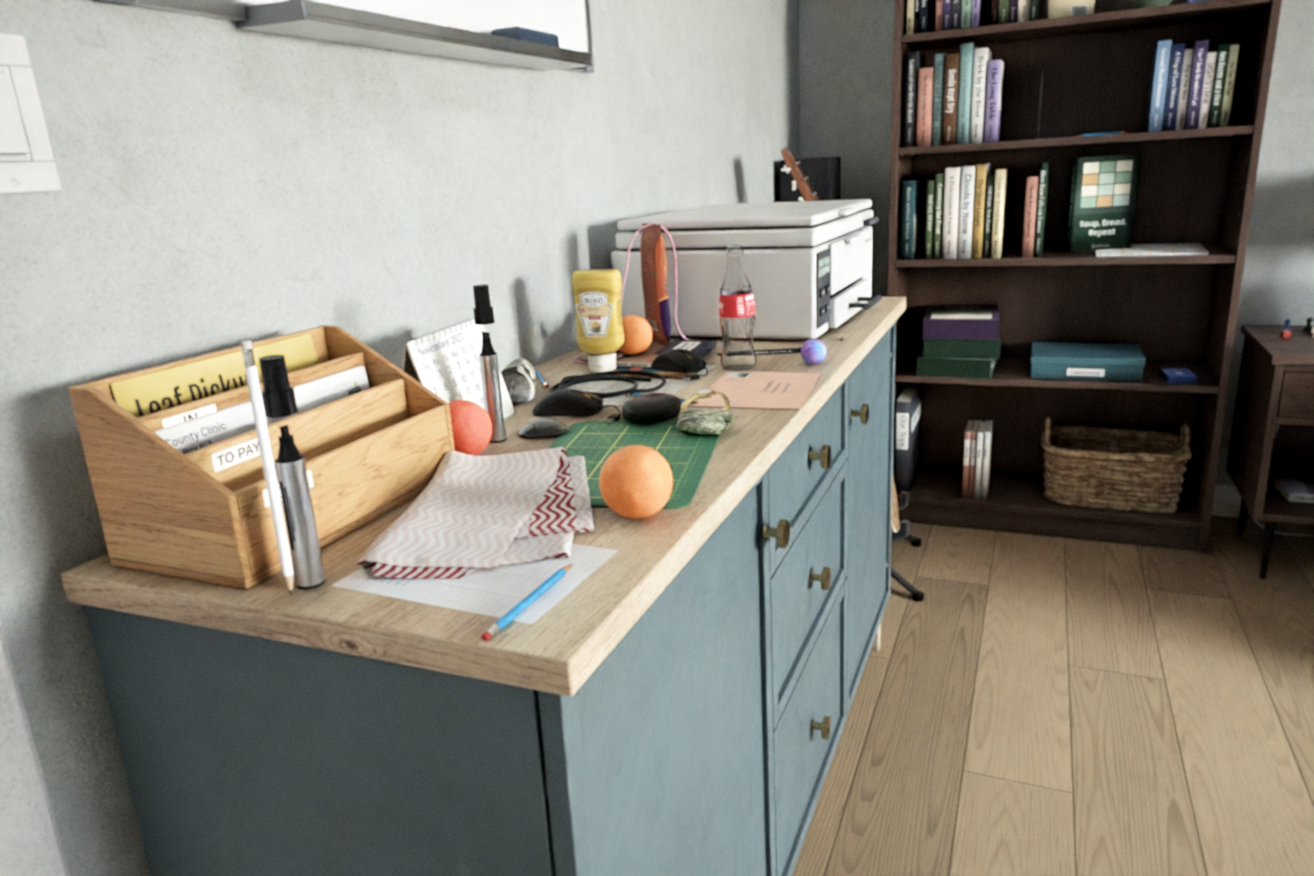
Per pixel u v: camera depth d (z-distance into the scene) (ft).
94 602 2.414
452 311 4.059
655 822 2.591
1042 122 8.487
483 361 3.280
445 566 2.303
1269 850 4.791
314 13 2.840
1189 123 7.360
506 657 1.920
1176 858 4.762
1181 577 7.712
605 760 2.245
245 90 2.960
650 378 4.158
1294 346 7.241
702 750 2.945
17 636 2.406
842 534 4.903
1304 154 7.896
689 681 2.786
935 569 8.083
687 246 4.944
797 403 3.644
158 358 2.727
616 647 2.206
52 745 2.512
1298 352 7.046
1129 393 8.849
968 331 8.363
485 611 2.085
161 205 2.707
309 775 2.340
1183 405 8.702
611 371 4.338
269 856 2.501
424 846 2.247
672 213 5.516
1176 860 4.750
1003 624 7.108
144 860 2.801
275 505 2.148
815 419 4.176
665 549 2.364
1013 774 5.433
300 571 2.238
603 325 4.352
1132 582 7.668
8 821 2.371
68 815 2.569
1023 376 8.423
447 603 2.134
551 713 1.974
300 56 3.164
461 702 2.062
